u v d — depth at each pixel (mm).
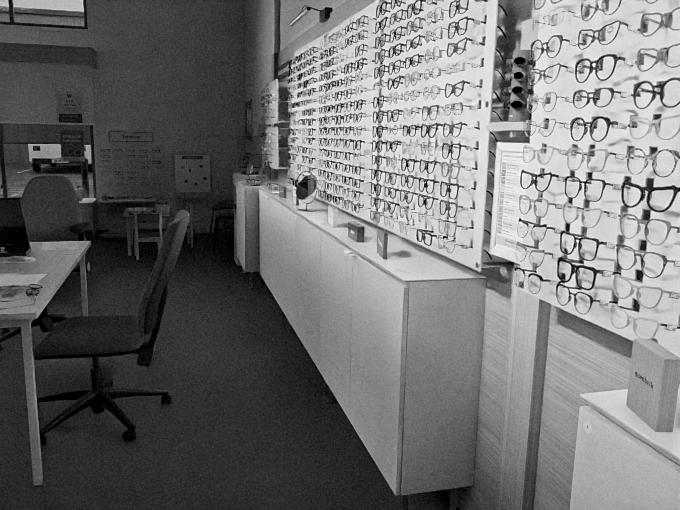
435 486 2190
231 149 9108
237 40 8846
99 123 8579
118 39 8444
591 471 1111
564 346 1677
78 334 2854
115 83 8537
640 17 1209
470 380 2146
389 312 2158
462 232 1989
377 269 2278
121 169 8652
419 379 2093
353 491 2461
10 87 8201
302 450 2773
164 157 8771
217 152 9064
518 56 1645
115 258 6877
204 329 4453
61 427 2942
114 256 6985
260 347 4101
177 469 2596
